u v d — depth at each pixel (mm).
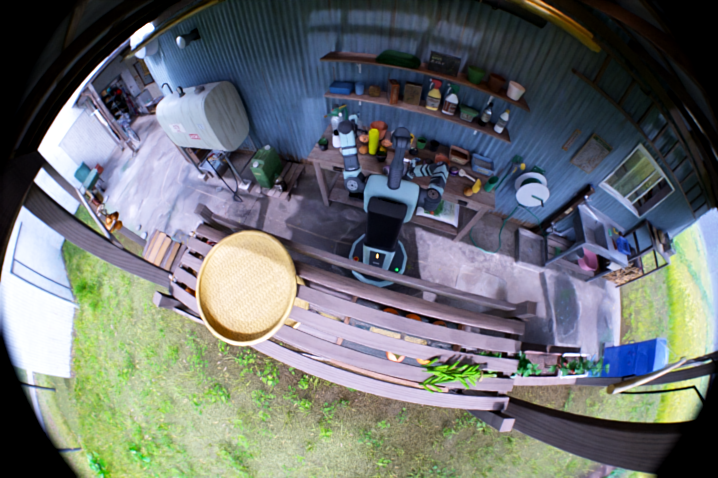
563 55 663
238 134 1946
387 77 1393
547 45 677
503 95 1059
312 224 2336
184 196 2510
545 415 324
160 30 479
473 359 524
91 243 381
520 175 1754
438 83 1207
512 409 469
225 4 823
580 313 1858
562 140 1210
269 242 645
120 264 552
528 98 1097
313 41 1206
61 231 217
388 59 1102
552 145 1315
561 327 1811
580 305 1905
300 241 2249
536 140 1357
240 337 519
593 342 1654
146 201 2491
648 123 500
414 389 493
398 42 1107
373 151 1667
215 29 1040
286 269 620
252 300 583
